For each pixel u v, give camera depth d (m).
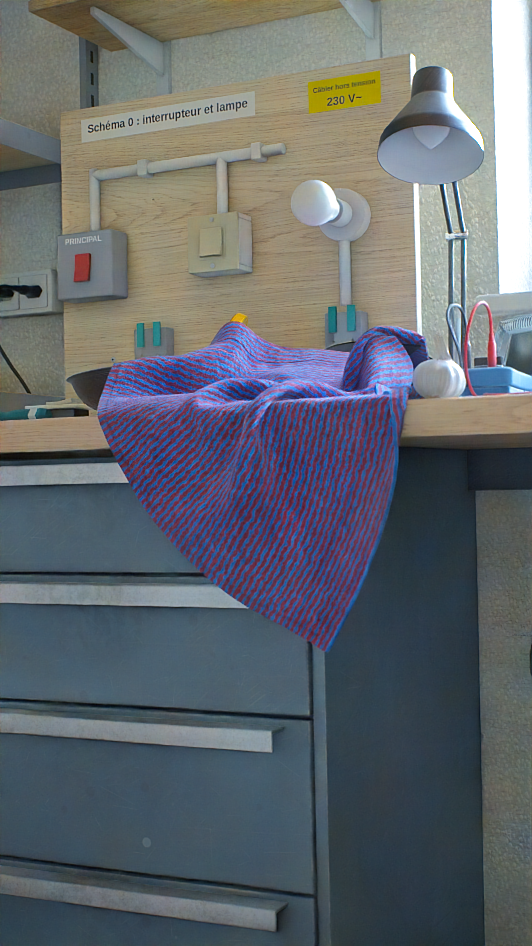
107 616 1.683
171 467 1.586
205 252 1.977
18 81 2.478
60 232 2.437
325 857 1.557
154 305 2.079
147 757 1.658
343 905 1.588
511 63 2.168
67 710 1.709
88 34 2.278
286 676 1.574
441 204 2.121
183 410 1.586
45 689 1.724
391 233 1.908
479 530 2.095
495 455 1.995
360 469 1.490
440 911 1.876
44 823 1.725
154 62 2.300
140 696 1.662
